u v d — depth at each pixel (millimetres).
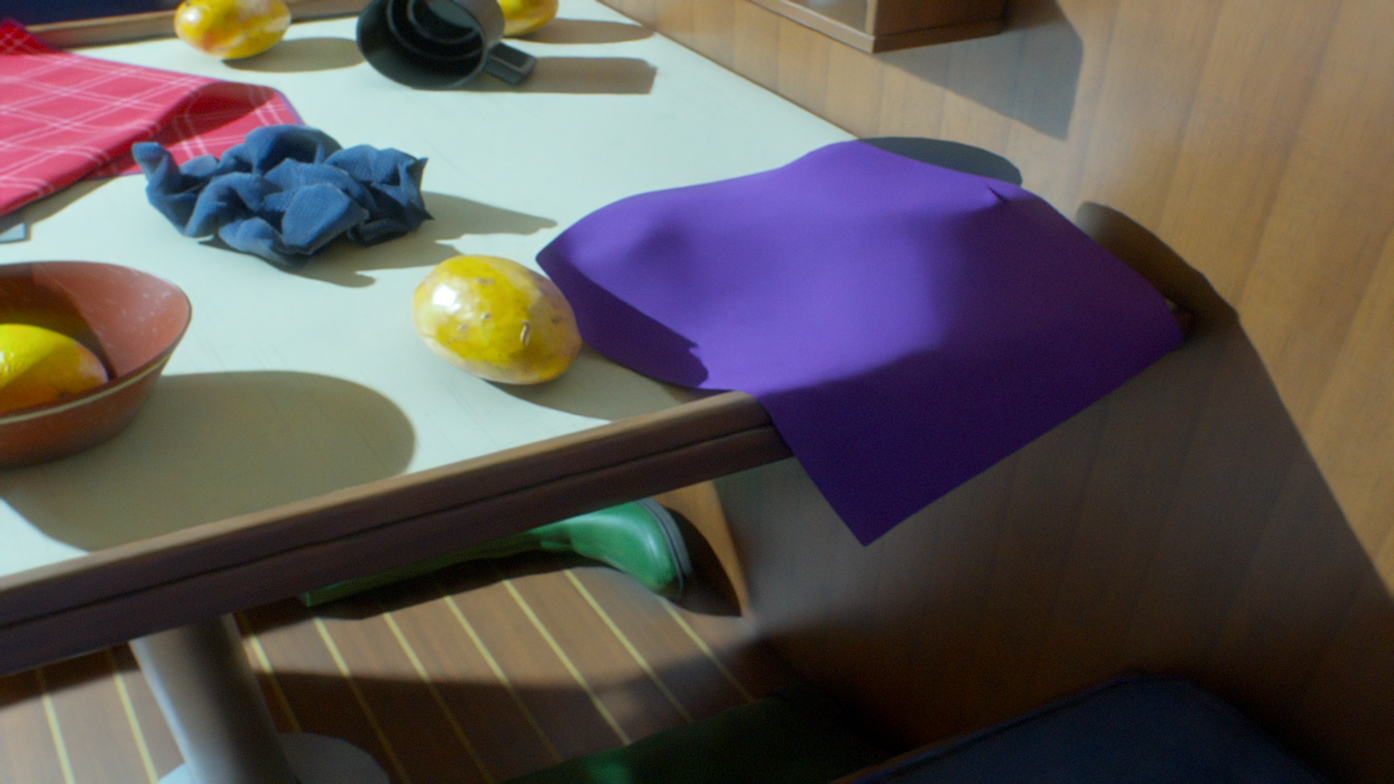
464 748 1299
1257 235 666
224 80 1010
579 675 1386
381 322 698
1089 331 679
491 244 779
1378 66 576
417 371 657
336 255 764
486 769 1277
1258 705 794
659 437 590
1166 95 683
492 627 1446
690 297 675
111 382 545
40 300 638
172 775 1259
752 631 1446
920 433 662
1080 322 675
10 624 500
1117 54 701
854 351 635
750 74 1028
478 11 966
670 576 1424
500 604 1478
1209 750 754
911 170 709
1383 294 616
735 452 620
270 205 756
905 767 744
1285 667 762
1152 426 784
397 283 736
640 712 1343
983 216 669
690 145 913
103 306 637
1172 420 767
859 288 659
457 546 576
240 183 759
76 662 1393
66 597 500
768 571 1355
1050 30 736
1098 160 741
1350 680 723
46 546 539
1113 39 700
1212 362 724
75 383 574
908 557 1094
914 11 729
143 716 1330
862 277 661
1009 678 1027
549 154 896
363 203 771
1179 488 783
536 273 646
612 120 951
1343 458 671
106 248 768
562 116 957
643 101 985
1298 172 631
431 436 609
